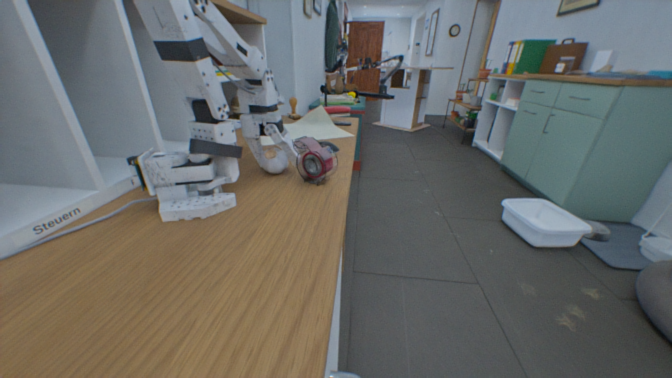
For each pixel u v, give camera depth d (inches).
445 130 161.10
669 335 37.35
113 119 17.16
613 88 56.19
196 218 13.06
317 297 8.77
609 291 46.83
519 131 88.30
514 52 104.26
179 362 6.82
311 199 15.09
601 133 59.18
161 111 21.66
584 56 86.14
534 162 79.69
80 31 14.91
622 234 62.71
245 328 7.71
